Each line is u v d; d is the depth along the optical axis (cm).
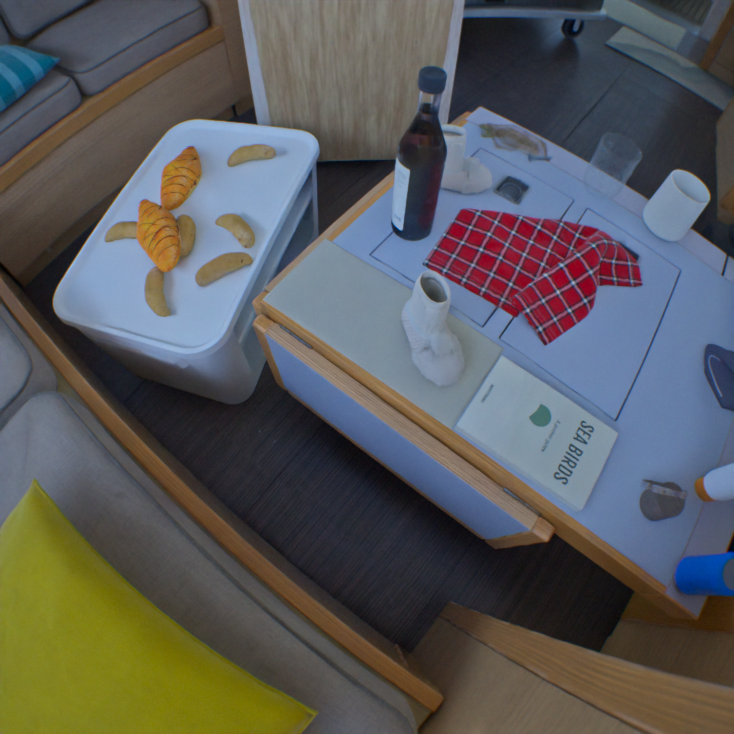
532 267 64.8
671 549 48.9
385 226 68.8
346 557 85.8
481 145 77.4
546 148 77.6
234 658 40.5
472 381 58.1
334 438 95.5
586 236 66.8
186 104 117.0
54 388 60.5
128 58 93.7
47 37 95.4
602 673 25.5
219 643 41.1
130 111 103.6
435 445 57.5
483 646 49.8
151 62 98.8
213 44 108.5
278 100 103.6
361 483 91.7
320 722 38.0
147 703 29.8
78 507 46.1
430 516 88.9
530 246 66.4
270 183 87.4
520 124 139.0
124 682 30.3
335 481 91.9
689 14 209.8
